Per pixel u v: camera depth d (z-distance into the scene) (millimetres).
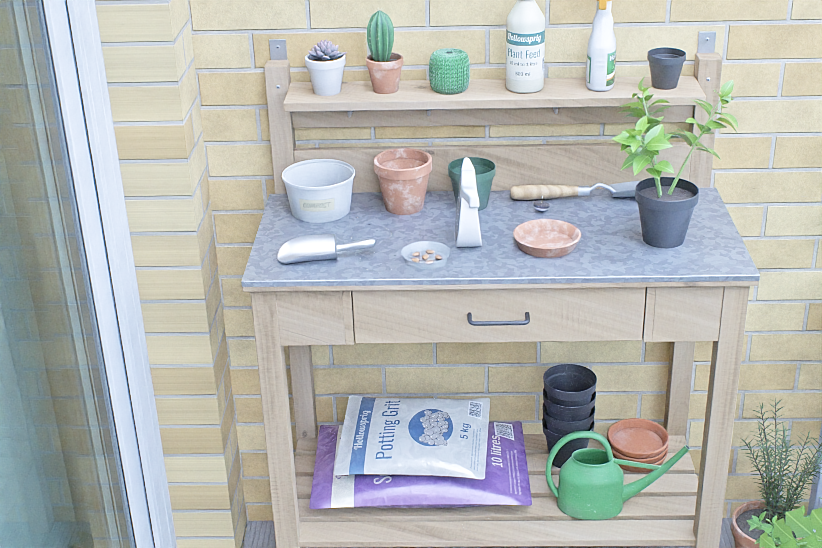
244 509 2776
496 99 2178
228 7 2241
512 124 2305
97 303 2155
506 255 2099
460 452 2366
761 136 2336
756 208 2407
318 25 2253
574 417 2439
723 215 2222
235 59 2288
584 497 2345
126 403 2318
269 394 2163
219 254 2483
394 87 2216
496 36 2255
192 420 2497
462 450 2370
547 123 2302
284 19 2249
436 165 2330
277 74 2254
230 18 2251
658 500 2419
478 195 2245
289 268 2076
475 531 2349
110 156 2174
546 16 2235
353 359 2595
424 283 2033
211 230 2434
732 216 2417
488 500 2350
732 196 2396
